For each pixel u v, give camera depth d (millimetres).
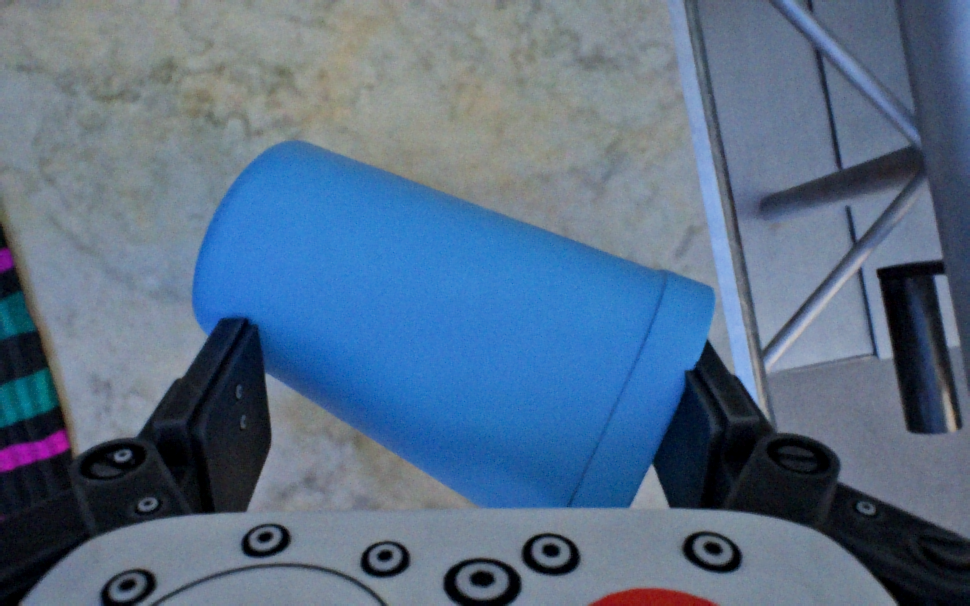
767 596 80
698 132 201
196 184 203
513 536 88
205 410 123
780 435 120
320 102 202
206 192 203
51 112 203
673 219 201
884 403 1072
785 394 1074
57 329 203
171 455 120
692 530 90
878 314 717
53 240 203
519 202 201
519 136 201
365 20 202
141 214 203
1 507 196
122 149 203
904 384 469
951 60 144
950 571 101
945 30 144
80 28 203
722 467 123
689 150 201
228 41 203
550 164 201
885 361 1072
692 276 200
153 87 203
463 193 202
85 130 203
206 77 203
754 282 726
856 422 1072
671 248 201
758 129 727
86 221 203
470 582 79
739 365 201
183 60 203
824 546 89
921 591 102
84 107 203
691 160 201
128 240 203
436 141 202
